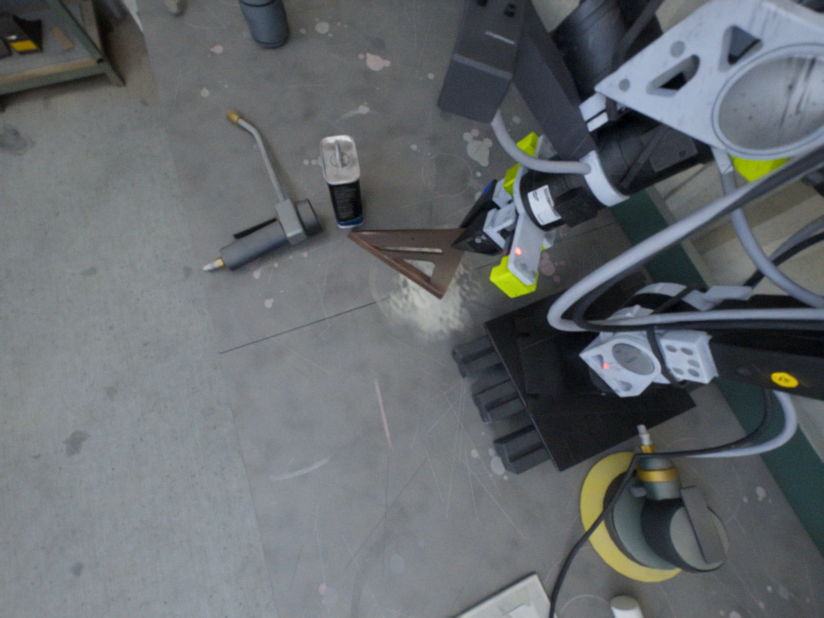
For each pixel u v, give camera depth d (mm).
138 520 1217
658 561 386
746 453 334
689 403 433
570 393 424
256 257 505
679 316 259
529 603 404
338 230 540
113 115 1689
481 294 516
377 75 628
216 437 1298
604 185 233
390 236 458
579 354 377
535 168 237
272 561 415
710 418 475
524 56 186
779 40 133
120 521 1215
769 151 155
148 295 1443
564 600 412
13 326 1393
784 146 150
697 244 503
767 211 409
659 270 512
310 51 639
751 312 220
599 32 193
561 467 409
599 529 423
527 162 234
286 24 628
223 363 479
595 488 435
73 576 1168
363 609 405
